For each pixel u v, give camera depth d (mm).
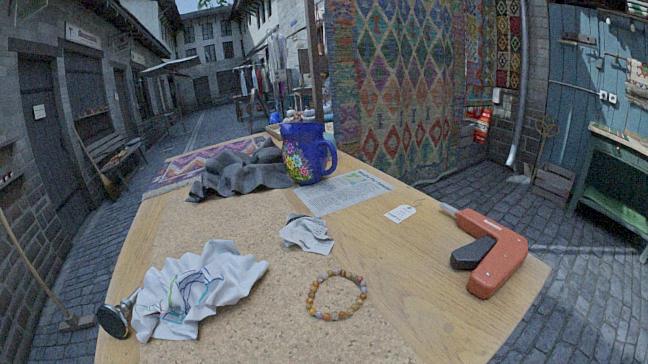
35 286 646
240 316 222
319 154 462
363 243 326
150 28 6475
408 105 1493
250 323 214
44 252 892
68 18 1011
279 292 252
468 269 260
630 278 645
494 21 1691
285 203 433
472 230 308
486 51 1712
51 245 1022
